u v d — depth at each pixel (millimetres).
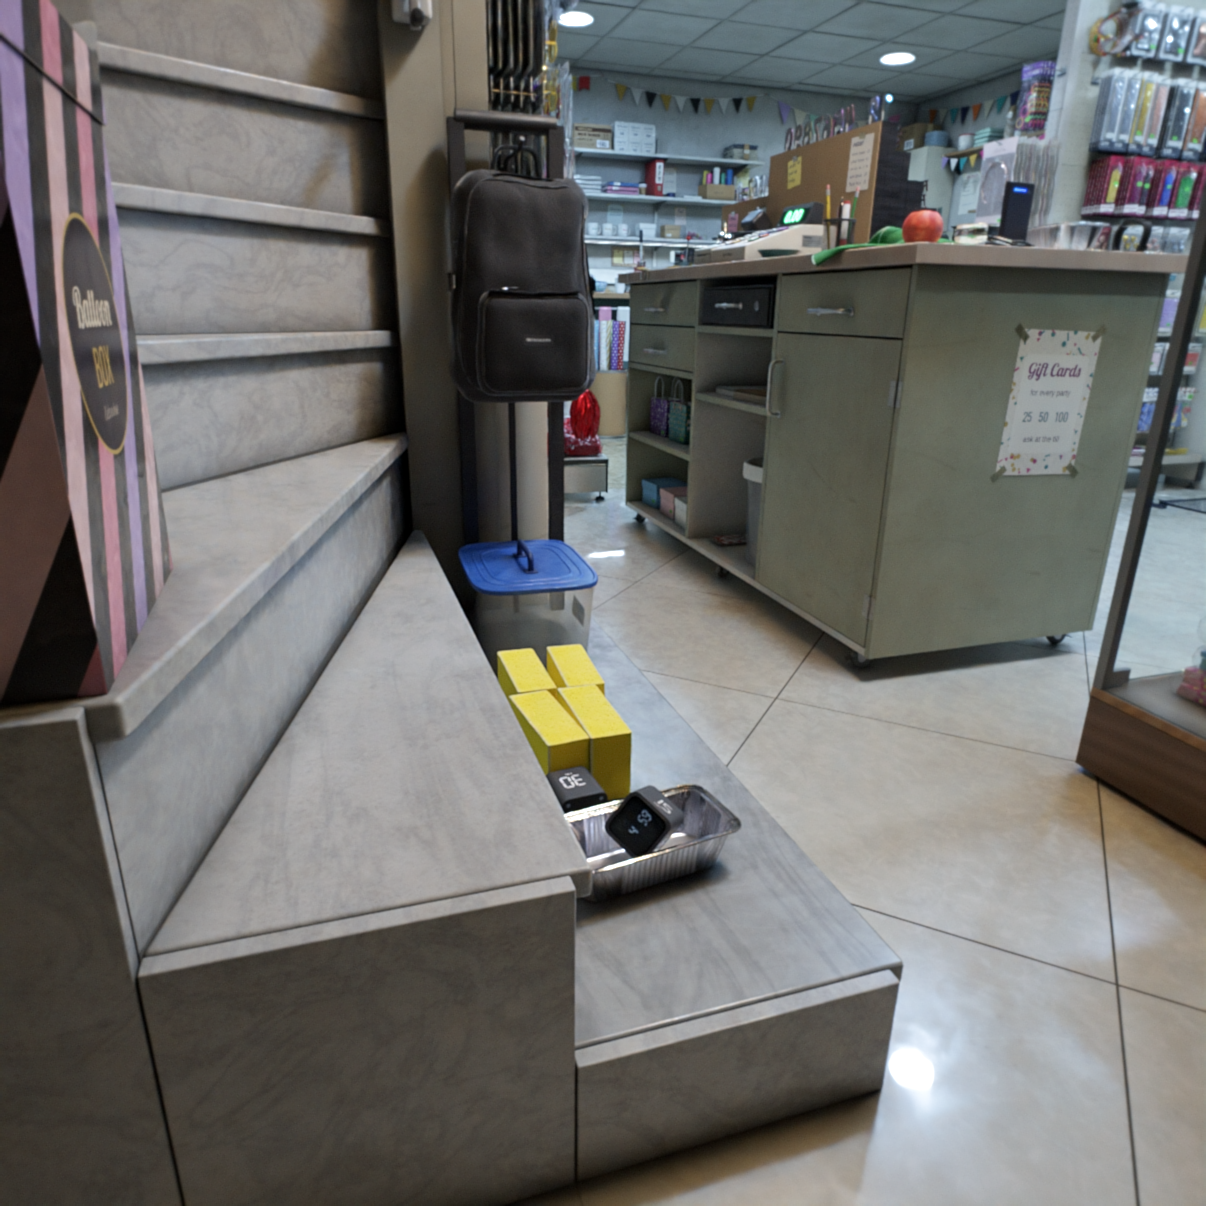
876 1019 854
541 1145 762
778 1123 856
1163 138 3515
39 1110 596
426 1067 692
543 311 1449
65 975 570
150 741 624
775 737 1633
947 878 1232
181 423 1169
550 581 1510
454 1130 724
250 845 728
